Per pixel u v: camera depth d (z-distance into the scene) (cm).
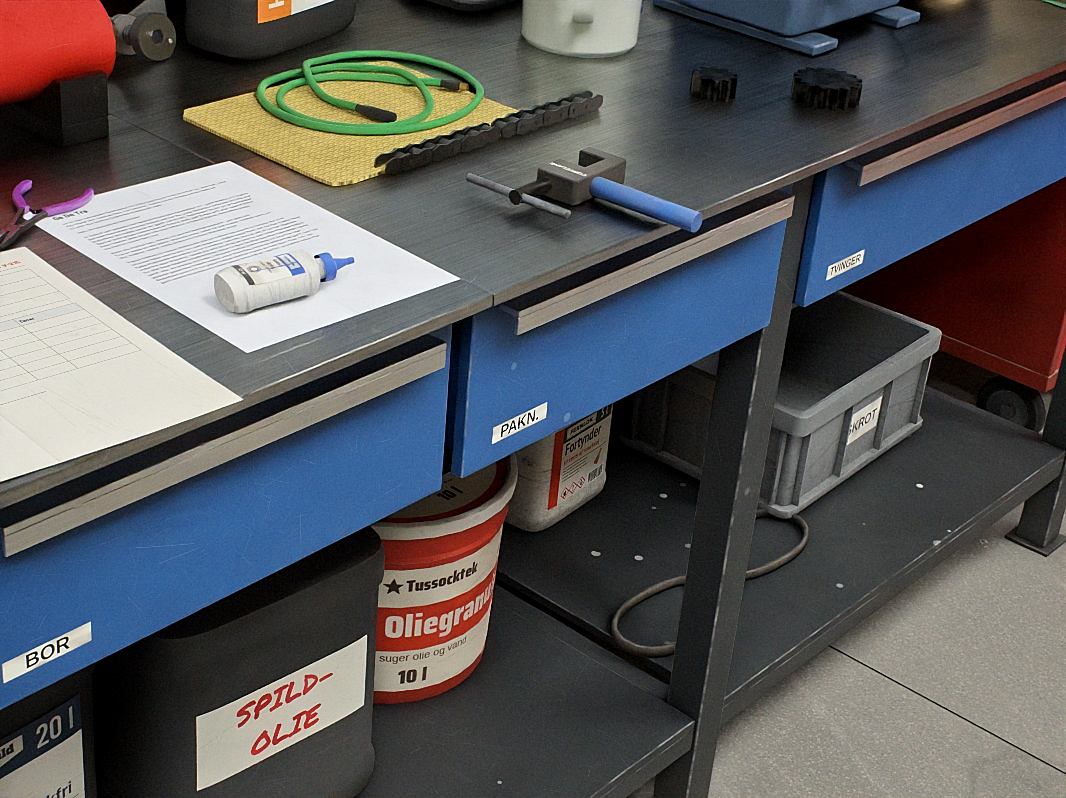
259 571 134.5
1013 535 283.0
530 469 234.5
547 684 211.4
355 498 140.0
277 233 144.7
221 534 129.6
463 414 147.2
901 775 230.6
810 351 281.1
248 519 131.2
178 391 120.5
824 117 180.6
